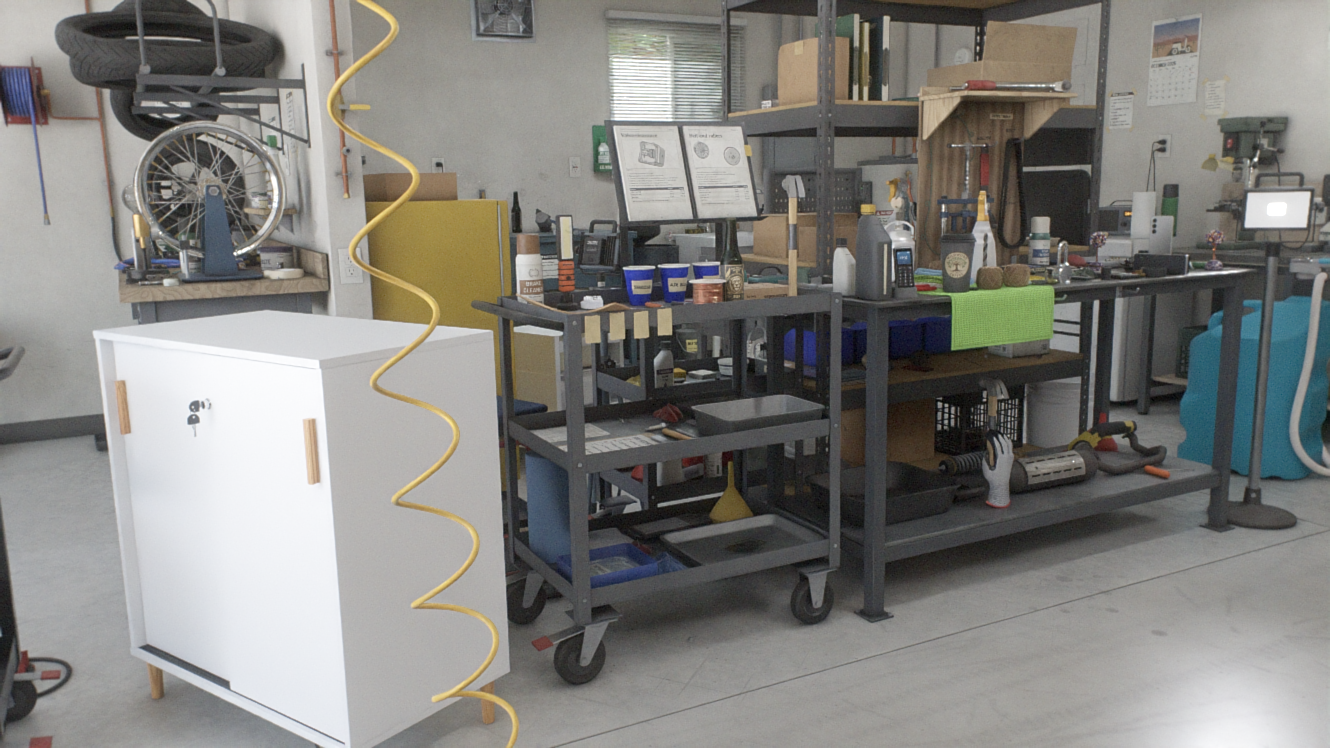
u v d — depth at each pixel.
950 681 2.395
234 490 2.036
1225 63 5.087
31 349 4.940
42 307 4.935
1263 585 2.924
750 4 3.642
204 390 2.045
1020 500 3.081
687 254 6.186
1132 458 3.517
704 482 3.133
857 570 3.089
